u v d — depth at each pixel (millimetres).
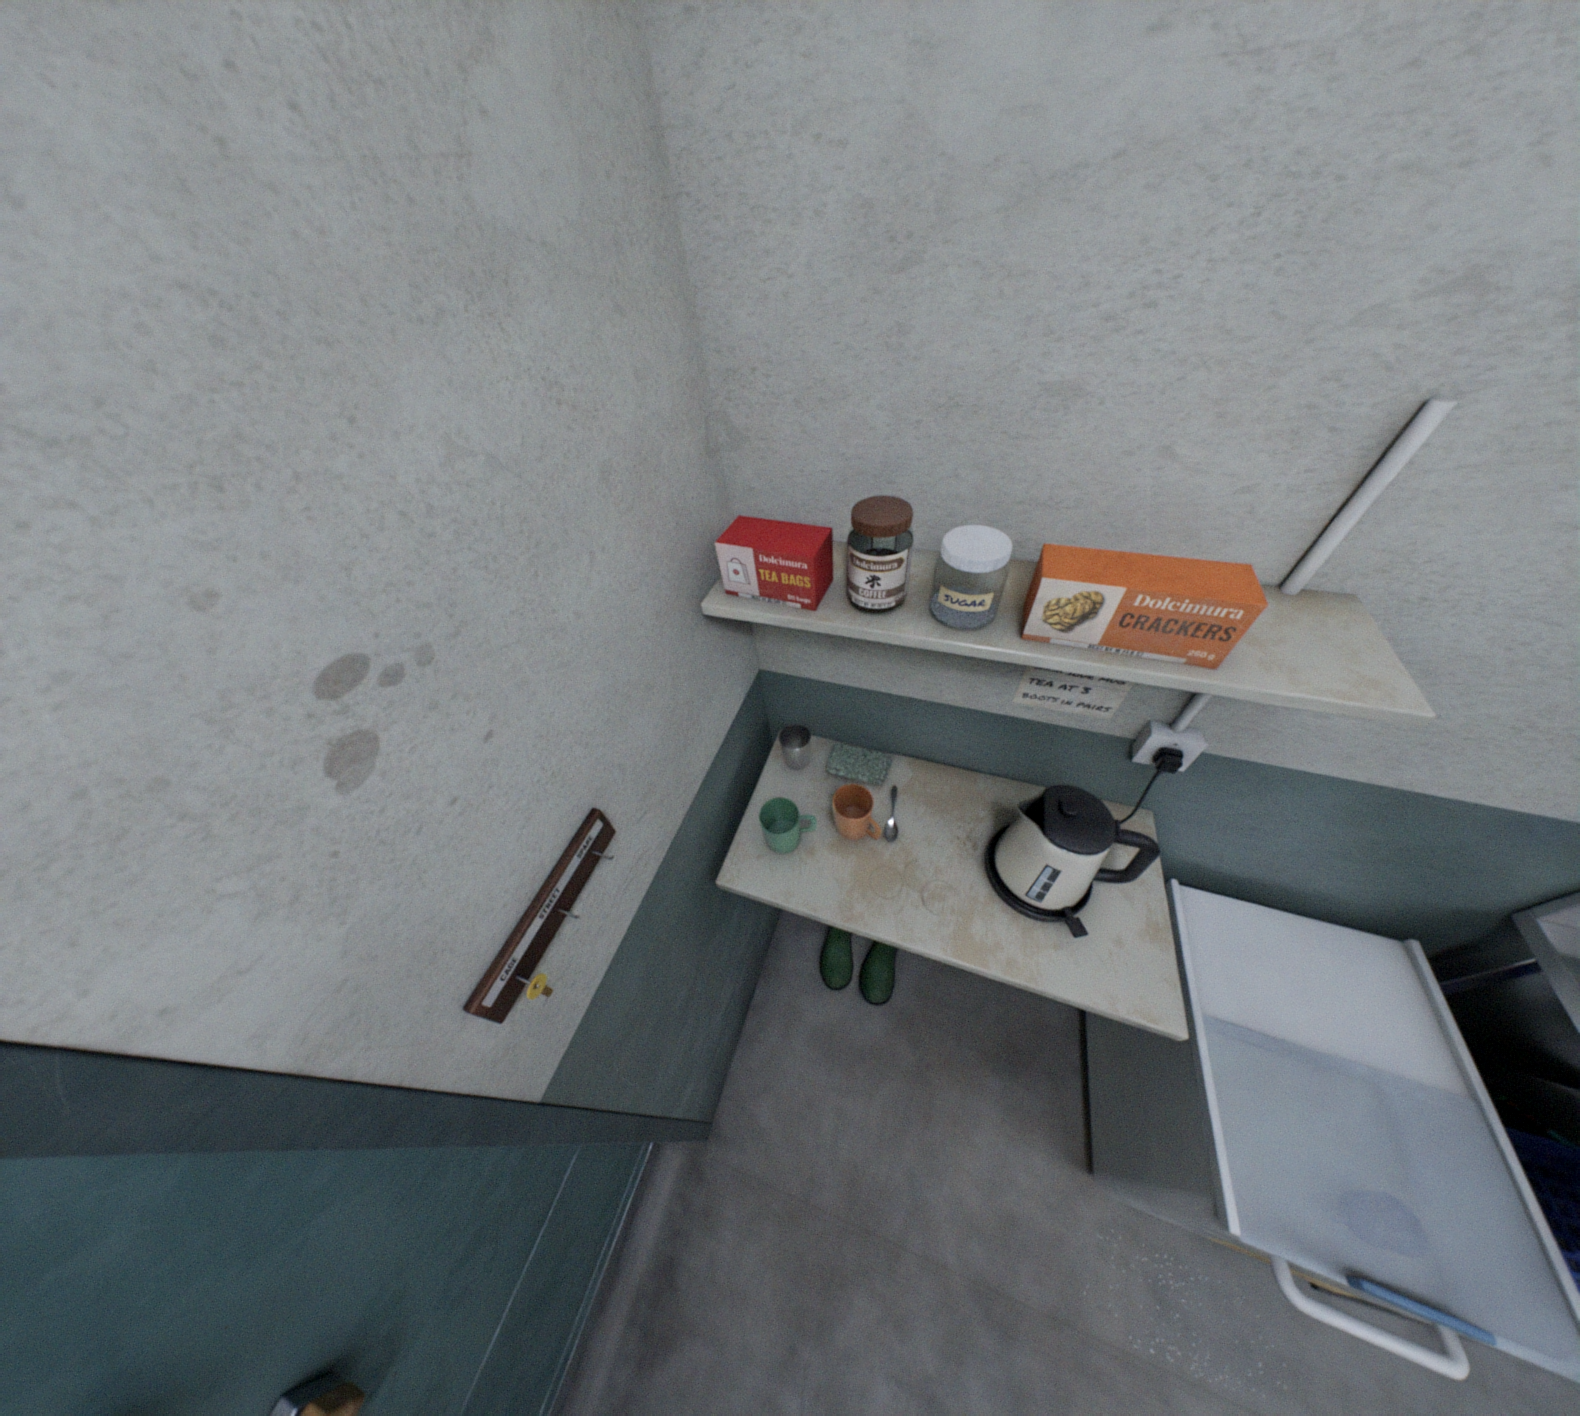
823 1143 1364
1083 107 410
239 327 249
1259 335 471
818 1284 1196
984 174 455
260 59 240
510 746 464
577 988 643
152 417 228
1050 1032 1483
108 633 228
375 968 379
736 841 1030
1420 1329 1076
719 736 941
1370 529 551
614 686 600
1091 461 592
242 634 271
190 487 243
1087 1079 1403
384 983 388
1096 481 606
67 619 216
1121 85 397
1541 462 470
